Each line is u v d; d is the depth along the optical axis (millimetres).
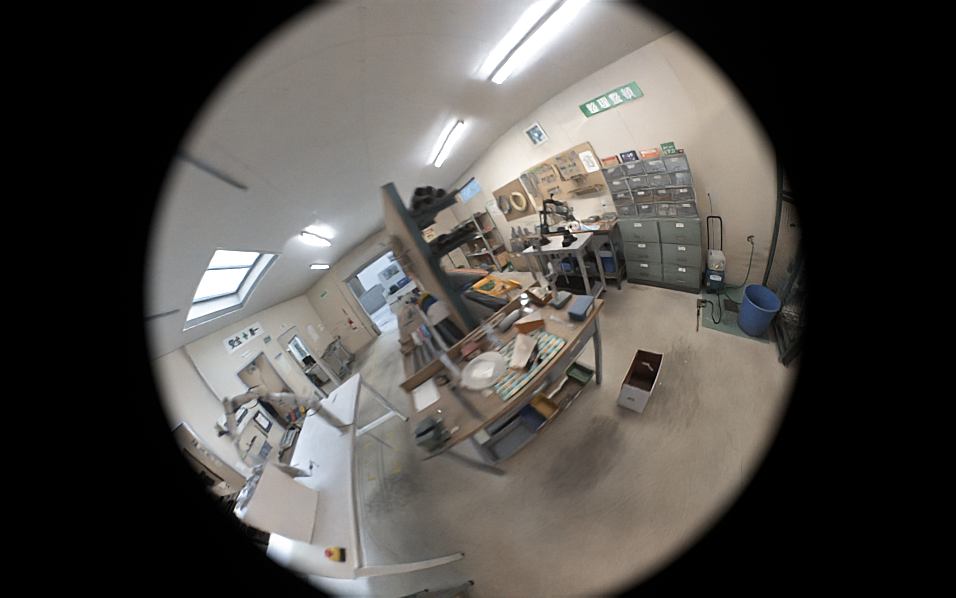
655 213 1118
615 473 439
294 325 2946
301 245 1807
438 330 1531
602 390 1101
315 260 2865
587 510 306
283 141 302
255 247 766
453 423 686
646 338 1150
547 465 800
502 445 1000
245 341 1032
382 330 5845
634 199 1272
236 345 782
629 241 1595
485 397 757
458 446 1283
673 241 998
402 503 702
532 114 1634
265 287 1487
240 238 471
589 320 821
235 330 850
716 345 404
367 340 5425
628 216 1481
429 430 592
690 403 378
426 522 507
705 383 349
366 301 9869
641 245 1454
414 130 1289
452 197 1356
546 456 876
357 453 1392
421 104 885
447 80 656
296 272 2389
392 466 1171
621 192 1371
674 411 459
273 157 327
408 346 1603
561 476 658
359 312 5220
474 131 1907
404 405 2108
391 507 640
